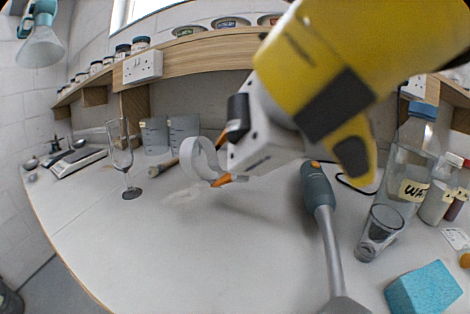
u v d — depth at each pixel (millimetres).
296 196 341
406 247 151
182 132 653
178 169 469
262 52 82
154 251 198
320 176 290
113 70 425
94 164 505
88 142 895
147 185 376
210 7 424
